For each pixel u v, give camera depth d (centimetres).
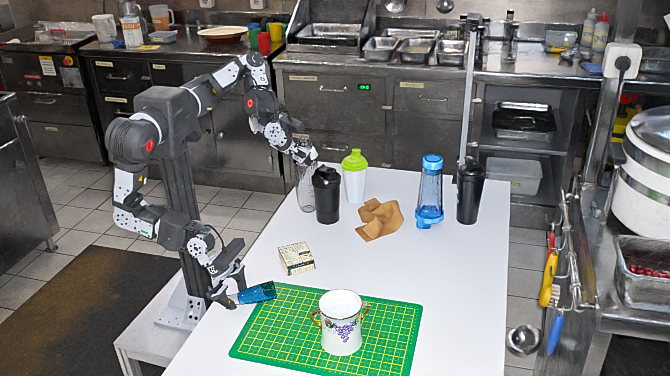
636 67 142.0
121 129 133.4
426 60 278.5
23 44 338.3
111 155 137.6
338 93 289.1
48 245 296.0
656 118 136.3
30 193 273.5
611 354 177.3
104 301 260.7
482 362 132.0
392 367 131.3
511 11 291.8
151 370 222.8
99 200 344.3
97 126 365.9
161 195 347.5
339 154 307.0
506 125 287.3
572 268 135.4
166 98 142.2
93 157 375.6
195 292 177.6
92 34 355.9
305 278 161.7
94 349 233.7
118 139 133.1
